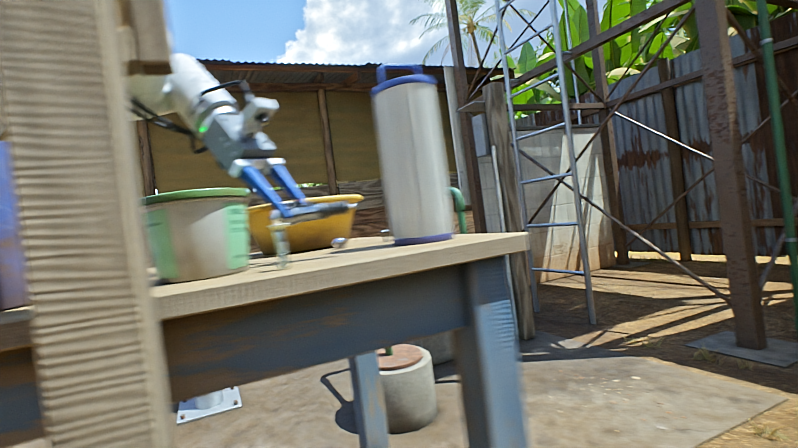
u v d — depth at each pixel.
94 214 0.235
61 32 0.232
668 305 2.370
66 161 0.231
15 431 0.329
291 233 0.681
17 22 0.225
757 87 3.062
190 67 0.559
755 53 1.763
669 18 7.584
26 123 0.225
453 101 3.191
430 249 0.441
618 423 1.243
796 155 2.916
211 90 0.525
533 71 2.483
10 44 0.224
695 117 3.460
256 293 0.372
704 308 2.239
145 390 0.241
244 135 0.519
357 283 0.410
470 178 3.180
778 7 6.674
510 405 0.489
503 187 2.084
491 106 2.089
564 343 1.962
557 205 3.541
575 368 1.667
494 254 0.471
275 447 1.359
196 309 0.353
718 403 1.289
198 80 0.547
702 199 3.484
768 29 1.675
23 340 0.307
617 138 4.087
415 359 1.409
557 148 3.568
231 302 0.363
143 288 0.254
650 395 1.383
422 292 0.472
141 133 3.821
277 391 1.840
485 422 0.486
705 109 3.389
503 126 2.078
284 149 4.358
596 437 1.186
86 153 0.235
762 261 3.208
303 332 0.419
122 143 0.246
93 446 0.230
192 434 1.528
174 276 0.415
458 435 1.288
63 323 0.227
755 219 3.151
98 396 0.232
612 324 2.161
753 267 1.638
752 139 3.131
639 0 7.900
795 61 2.851
